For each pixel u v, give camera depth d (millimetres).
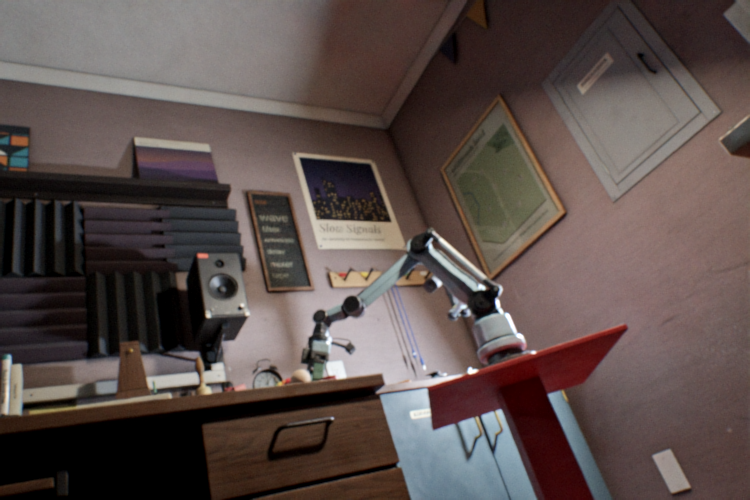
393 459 1263
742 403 1531
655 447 1749
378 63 2783
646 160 1777
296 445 1188
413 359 2317
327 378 1323
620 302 1859
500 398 1367
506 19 2331
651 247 1765
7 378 1469
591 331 1957
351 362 2185
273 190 2524
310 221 2511
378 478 1223
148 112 2476
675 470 1688
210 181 2342
